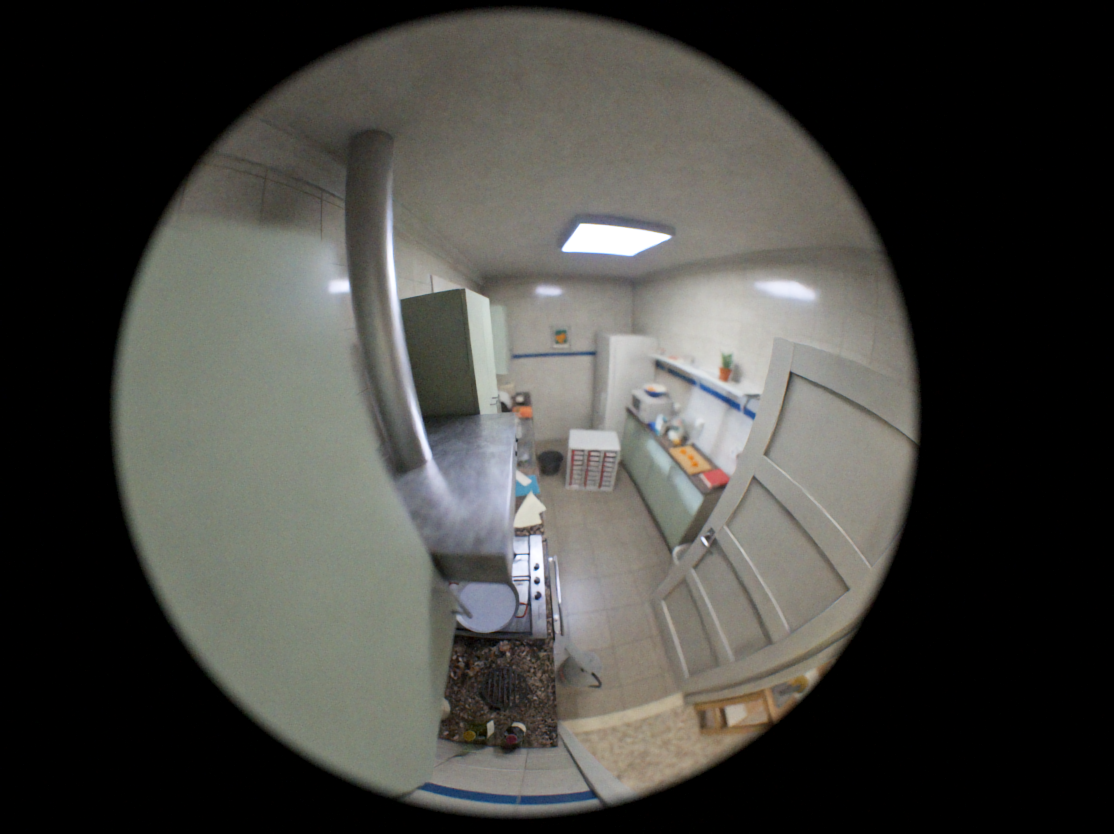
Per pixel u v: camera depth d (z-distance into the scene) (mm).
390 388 487
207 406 58
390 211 361
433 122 250
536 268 2305
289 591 88
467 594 846
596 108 214
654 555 1701
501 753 199
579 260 1912
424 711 155
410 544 292
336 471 176
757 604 413
